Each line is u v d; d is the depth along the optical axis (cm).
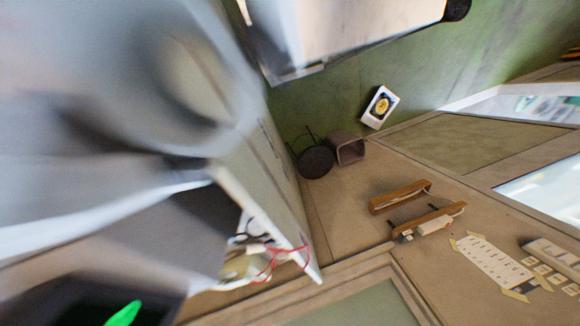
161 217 17.7
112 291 14.7
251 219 39.2
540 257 40.9
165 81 5.3
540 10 111.7
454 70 123.3
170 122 5.1
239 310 53.3
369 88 114.2
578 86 108.7
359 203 77.4
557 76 133.9
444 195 66.4
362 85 111.5
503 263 42.9
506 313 35.8
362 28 26.5
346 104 117.2
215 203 27.0
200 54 21.3
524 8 107.9
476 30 108.6
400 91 122.3
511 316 35.2
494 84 143.0
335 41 26.6
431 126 122.9
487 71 132.1
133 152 16.7
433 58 112.9
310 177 96.6
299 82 99.7
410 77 117.3
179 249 18.3
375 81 112.1
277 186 37.3
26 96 11.3
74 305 12.4
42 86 17.1
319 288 53.9
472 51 117.4
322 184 100.4
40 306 11.1
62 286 12.2
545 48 133.2
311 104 110.3
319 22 24.5
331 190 92.6
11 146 10.0
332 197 87.2
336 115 120.6
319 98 109.2
